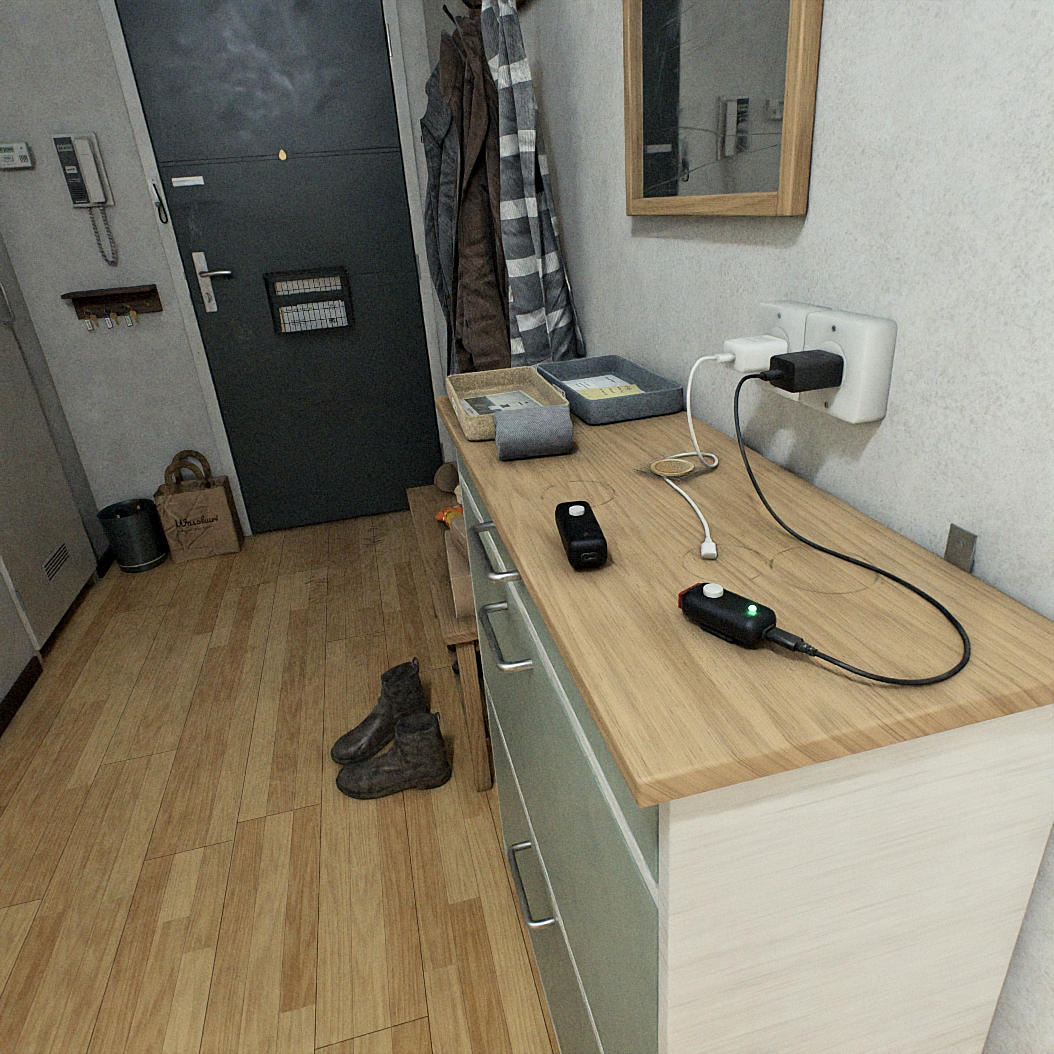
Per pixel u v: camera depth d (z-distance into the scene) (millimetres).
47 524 2501
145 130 2536
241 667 2256
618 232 1129
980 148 480
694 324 927
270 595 2673
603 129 1119
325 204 2759
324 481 3177
